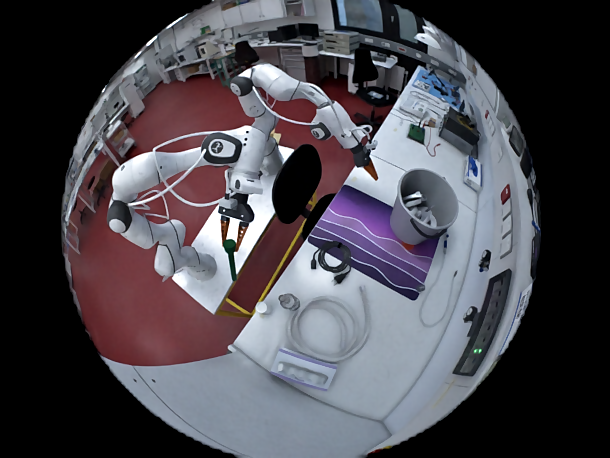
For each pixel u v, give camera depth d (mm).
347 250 872
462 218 873
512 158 289
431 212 771
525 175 251
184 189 2368
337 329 742
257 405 383
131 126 4046
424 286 743
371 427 423
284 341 741
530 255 175
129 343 1495
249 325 782
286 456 154
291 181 999
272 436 248
